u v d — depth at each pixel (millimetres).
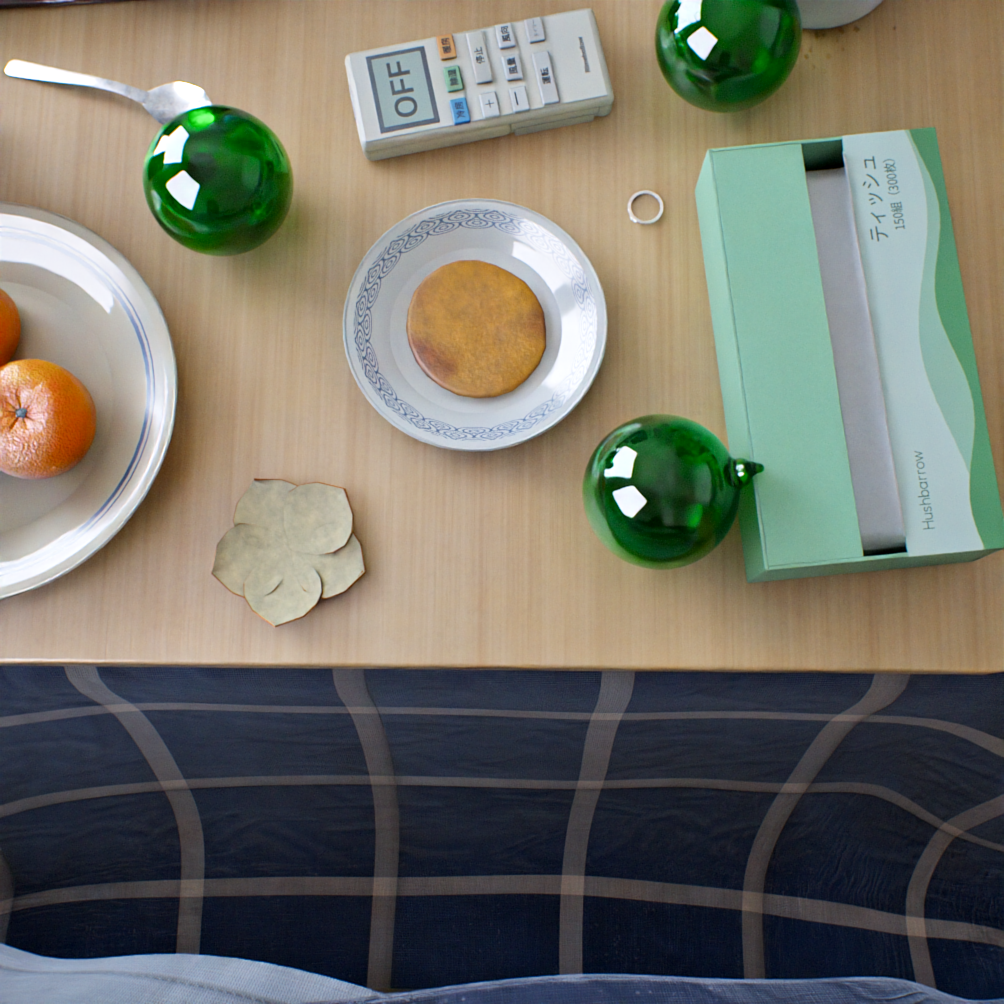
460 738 837
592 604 685
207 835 976
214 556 683
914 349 656
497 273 710
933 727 783
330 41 751
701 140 736
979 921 982
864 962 956
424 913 995
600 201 729
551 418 685
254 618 686
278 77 747
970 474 642
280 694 741
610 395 707
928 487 642
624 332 714
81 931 992
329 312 719
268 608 677
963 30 747
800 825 947
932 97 739
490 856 990
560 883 995
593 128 738
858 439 667
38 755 843
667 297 718
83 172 737
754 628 681
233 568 686
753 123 737
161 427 682
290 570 689
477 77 719
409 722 811
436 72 722
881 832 945
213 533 695
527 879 996
